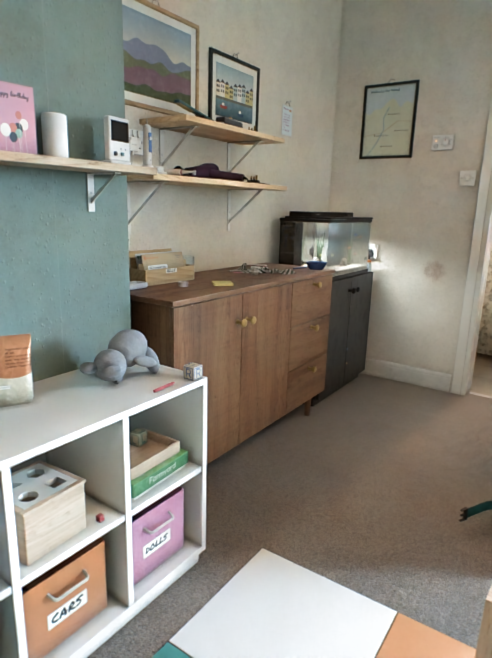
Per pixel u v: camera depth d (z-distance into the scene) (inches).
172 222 84.71
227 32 88.54
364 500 76.43
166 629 52.20
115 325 62.36
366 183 125.91
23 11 46.86
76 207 54.99
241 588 57.84
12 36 46.39
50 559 42.52
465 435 99.78
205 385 56.30
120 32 56.09
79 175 54.66
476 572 61.78
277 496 76.83
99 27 53.79
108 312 61.10
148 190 79.08
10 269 49.84
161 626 52.55
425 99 114.62
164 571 56.70
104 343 61.35
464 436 99.32
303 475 83.09
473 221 113.51
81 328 58.14
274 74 102.46
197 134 84.28
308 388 99.78
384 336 130.49
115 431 47.48
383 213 124.83
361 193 127.10
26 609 43.01
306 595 57.07
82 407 47.06
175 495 57.84
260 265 101.24
